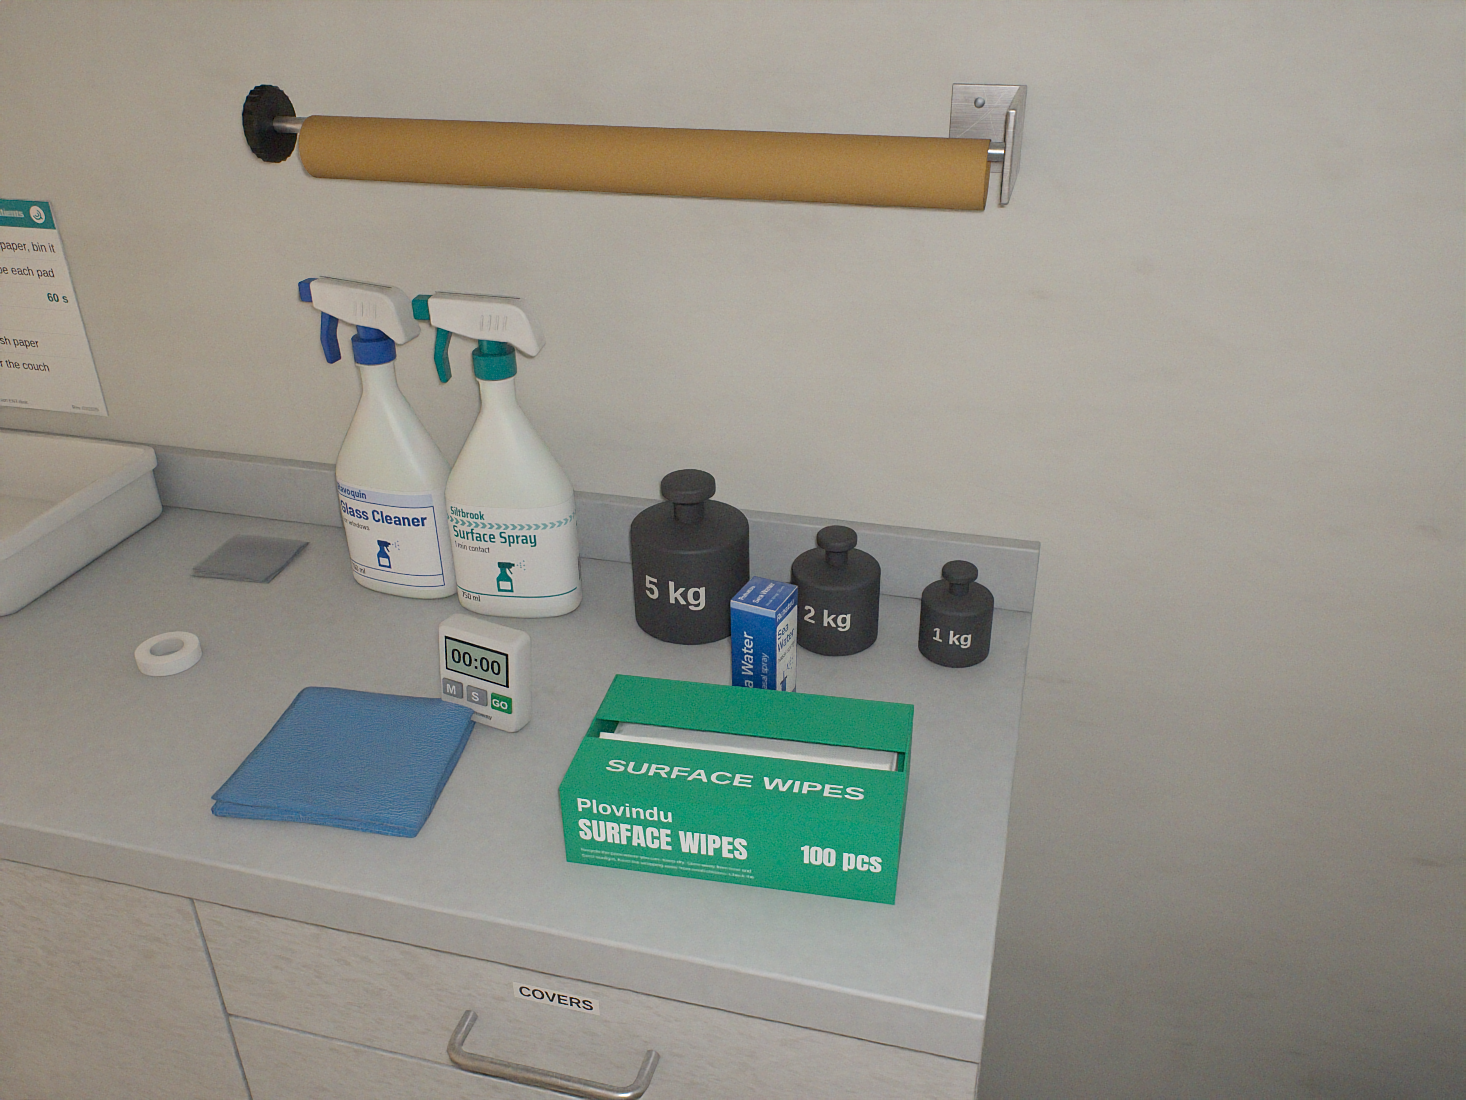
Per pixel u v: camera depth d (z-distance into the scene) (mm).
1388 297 862
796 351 996
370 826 799
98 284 1147
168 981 897
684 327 1012
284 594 1073
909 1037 687
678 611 979
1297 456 930
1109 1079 1281
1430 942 1100
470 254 1032
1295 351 895
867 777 751
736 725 799
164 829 806
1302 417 916
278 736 874
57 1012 956
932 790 832
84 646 1003
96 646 1003
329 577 1099
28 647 1003
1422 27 783
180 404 1187
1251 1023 1197
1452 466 904
